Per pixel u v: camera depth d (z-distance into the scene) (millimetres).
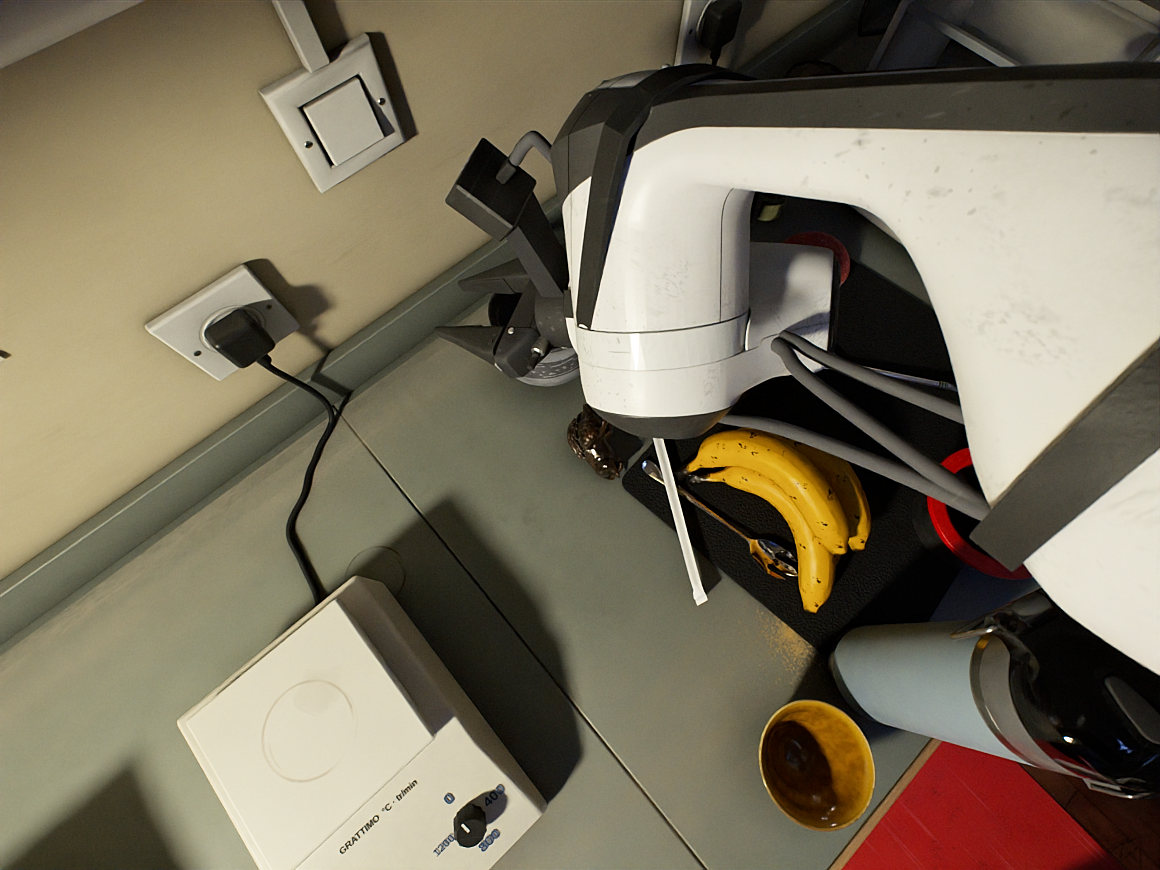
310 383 541
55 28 157
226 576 529
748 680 496
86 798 465
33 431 398
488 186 330
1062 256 116
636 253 246
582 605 519
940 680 333
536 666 500
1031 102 121
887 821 533
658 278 248
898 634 403
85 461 446
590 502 554
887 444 227
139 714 488
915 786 543
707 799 464
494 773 416
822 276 303
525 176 345
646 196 233
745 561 529
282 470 567
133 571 531
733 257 256
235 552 537
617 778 469
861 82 153
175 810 462
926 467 213
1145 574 110
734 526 541
